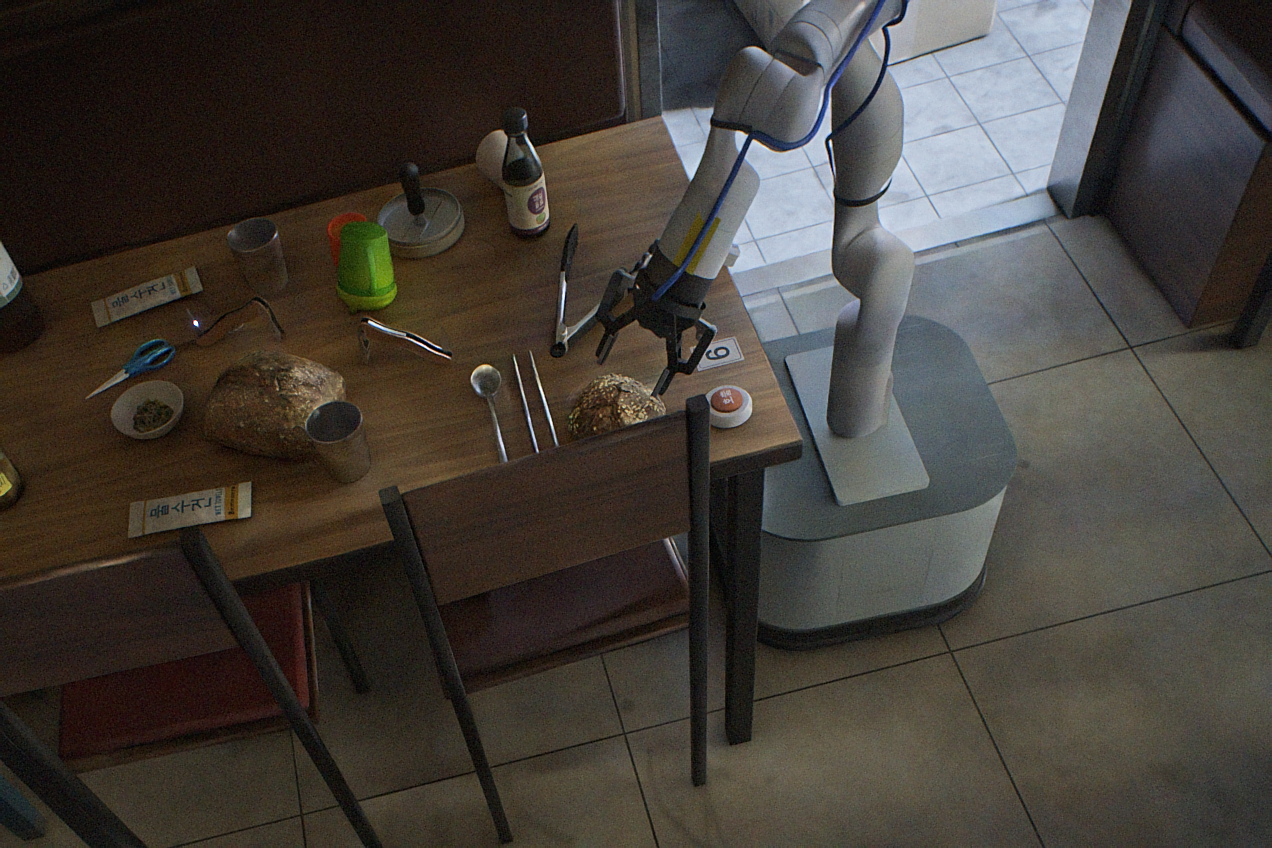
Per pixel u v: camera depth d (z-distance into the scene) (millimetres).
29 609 1346
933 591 2052
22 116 1883
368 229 1562
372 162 2061
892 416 1968
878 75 1465
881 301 1724
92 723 1697
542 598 1694
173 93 1900
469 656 1664
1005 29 2910
